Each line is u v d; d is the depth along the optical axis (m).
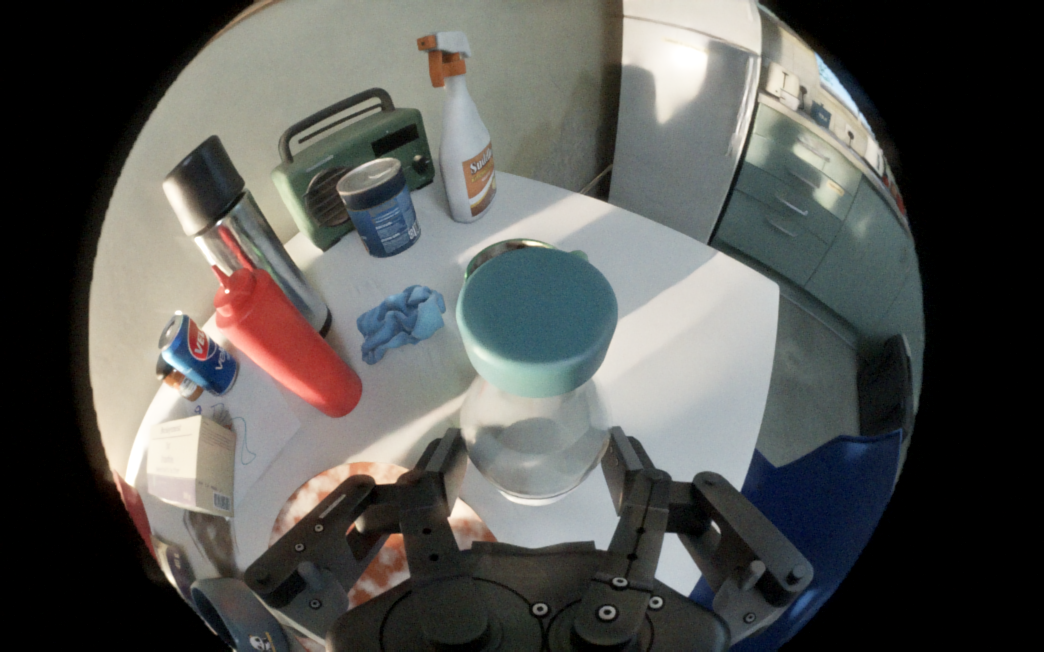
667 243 0.381
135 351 0.253
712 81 0.702
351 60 0.373
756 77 0.559
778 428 0.853
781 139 0.695
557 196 0.458
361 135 0.359
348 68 0.381
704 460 0.225
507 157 0.906
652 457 0.234
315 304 0.311
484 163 0.381
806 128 0.569
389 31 0.381
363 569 0.072
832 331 1.040
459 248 0.401
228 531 0.197
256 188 0.381
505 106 0.766
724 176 0.967
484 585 0.053
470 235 0.415
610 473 0.113
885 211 0.414
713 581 0.056
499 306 0.062
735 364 0.272
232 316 0.151
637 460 0.098
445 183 0.380
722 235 1.207
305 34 0.263
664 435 0.243
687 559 0.179
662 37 0.674
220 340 0.355
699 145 0.947
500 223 0.425
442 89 0.576
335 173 0.363
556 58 0.793
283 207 0.446
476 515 0.205
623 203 1.412
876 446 0.158
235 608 0.109
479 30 0.525
